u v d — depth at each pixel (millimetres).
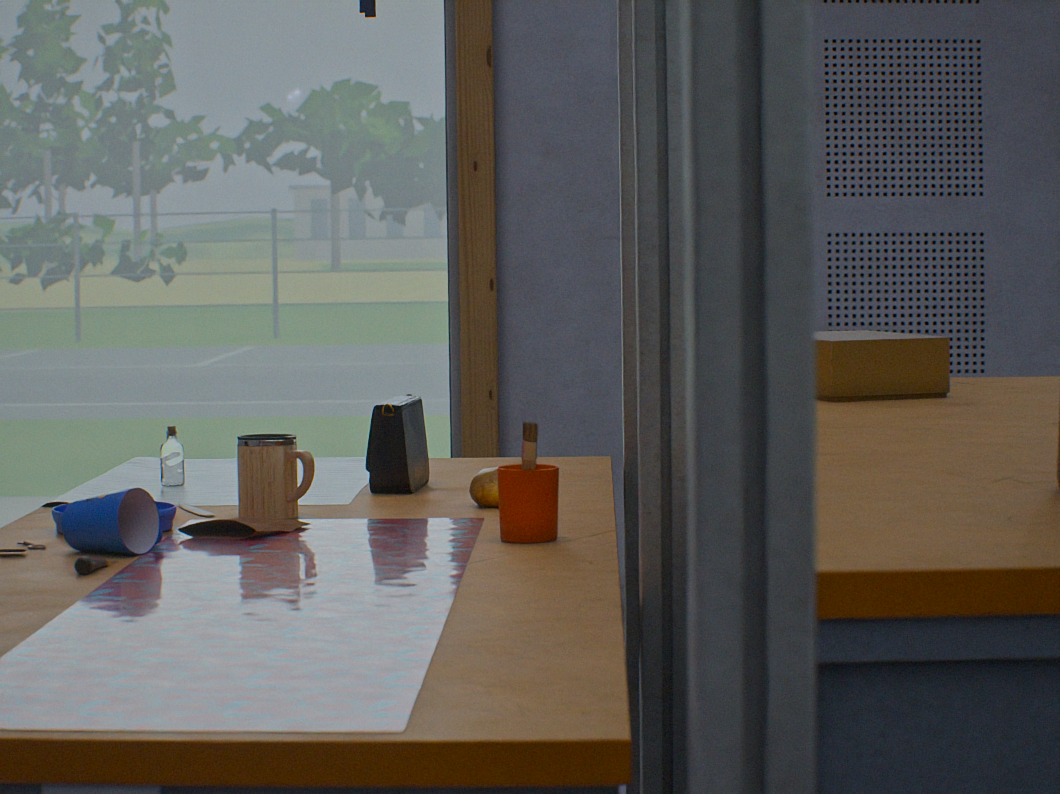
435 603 2620
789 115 1105
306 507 3563
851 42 7009
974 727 1927
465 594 2691
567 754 1911
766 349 1114
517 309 7088
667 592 2591
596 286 7076
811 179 1108
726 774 1129
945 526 2160
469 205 6975
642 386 2558
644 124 2537
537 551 3044
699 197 1109
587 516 3406
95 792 1934
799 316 1112
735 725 1127
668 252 2564
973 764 1930
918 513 2262
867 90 7019
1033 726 1926
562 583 2765
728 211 1109
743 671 1142
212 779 1922
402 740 1917
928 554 1978
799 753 1127
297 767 1919
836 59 7002
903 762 1931
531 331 7092
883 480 2561
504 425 7115
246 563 2954
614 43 7020
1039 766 1928
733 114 1105
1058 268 7027
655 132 2537
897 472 2641
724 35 1103
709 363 1115
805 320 1112
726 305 1112
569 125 7043
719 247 1110
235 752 1920
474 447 7028
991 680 1924
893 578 1892
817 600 1895
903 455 2835
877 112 7022
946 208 7025
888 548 2020
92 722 1985
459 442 7274
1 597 2692
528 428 3068
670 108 2535
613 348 7088
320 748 1917
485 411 7019
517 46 7030
